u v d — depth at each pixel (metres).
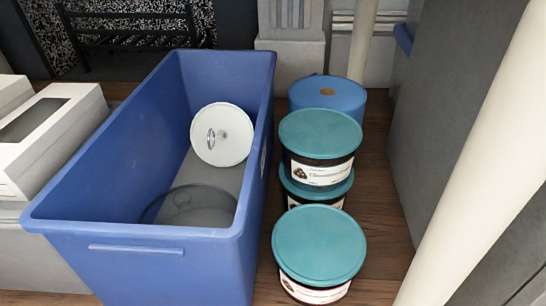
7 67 1.189
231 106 0.761
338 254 0.496
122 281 0.442
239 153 0.782
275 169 0.809
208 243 0.364
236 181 0.753
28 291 0.558
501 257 0.361
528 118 0.182
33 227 0.350
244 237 0.425
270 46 0.987
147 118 0.636
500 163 0.206
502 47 0.373
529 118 0.182
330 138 0.561
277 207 0.708
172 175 0.772
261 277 0.576
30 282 0.532
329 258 0.491
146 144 0.635
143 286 0.448
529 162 0.197
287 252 0.499
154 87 0.662
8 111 0.494
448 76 0.507
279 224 0.542
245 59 0.772
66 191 0.420
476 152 0.220
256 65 0.780
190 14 1.088
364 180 0.775
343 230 0.532
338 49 1.075
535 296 0.310
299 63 1.017
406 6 0.998
